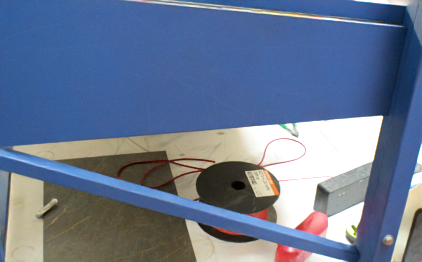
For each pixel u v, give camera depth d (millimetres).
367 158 1584
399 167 1020
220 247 1287
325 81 970
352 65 965
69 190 1423
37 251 1255
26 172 929
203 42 891
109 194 982
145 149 1576
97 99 902
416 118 974
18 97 874
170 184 1457
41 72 862
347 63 961
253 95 955
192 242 1296
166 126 951
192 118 954
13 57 842
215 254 1269
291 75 951
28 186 1431
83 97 896
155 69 897
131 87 904
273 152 1589
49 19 825
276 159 1563
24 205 1374
